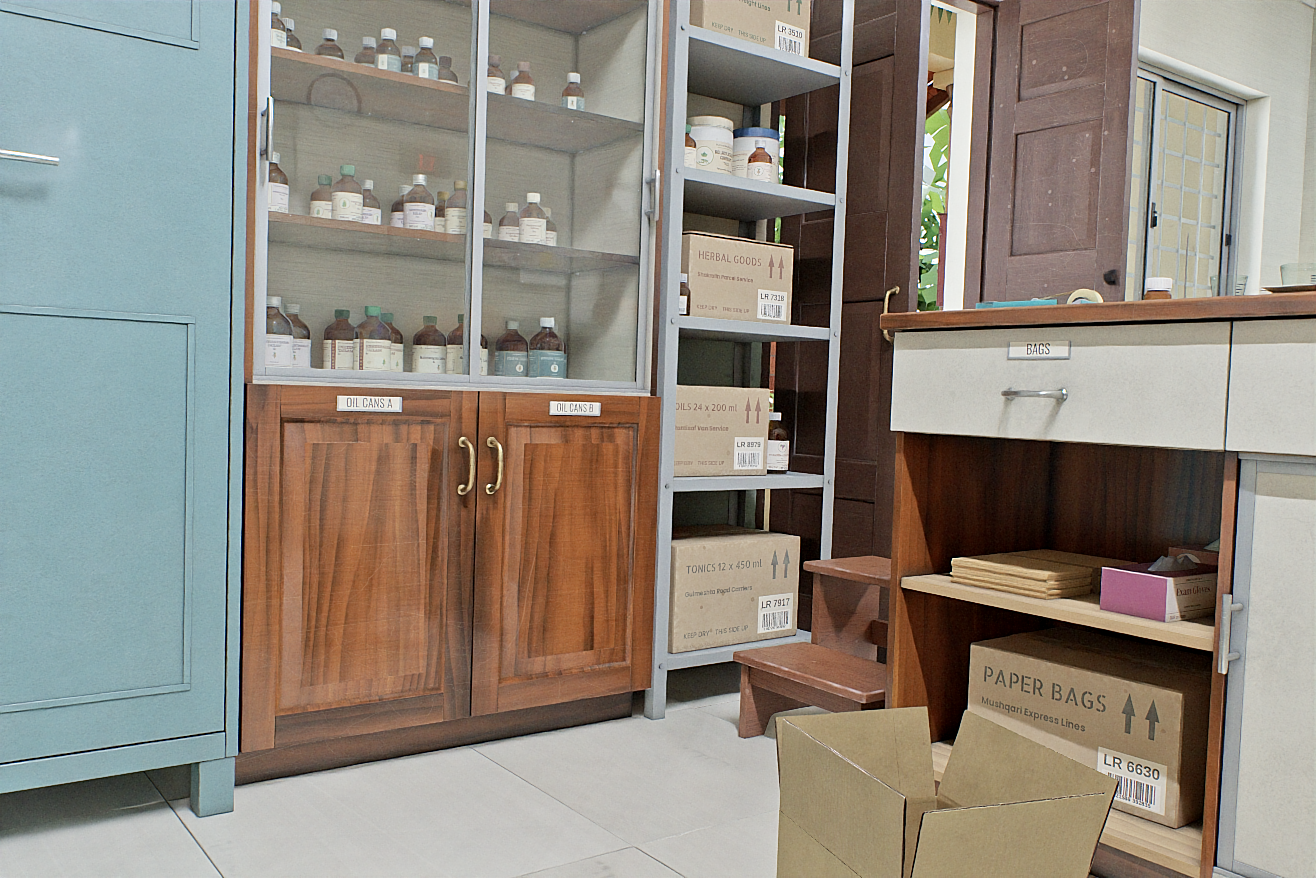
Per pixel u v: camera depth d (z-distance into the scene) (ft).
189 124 6.044
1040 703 6.382
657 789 7.020
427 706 7.300
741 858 6.009
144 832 6.086
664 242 8.354
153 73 5.923
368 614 7.025
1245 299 4.998
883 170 9.552
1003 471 7.370
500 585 7.568
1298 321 4.878
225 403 6.242
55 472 5.762
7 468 5.633
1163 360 5.376
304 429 6.733
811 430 10.253
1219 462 6.741
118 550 5.961
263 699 6.663
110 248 5.851
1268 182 16.096
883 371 9.532
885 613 9.518
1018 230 12.086
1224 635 5.086
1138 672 6.135
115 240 5.863
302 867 5.715
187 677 6.200
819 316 10.167
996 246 12.301
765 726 8.221
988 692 6.656
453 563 7.348
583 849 6.056
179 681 6.185
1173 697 5.772
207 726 6.289
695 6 8.605
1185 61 14.611
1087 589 6.471
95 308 5.826
